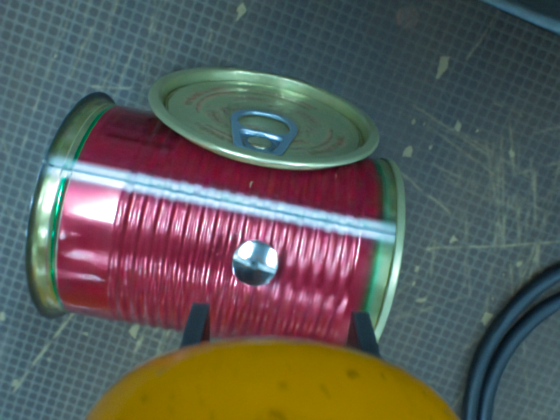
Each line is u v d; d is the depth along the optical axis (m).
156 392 0.071
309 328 0.152
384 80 0.219
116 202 0.141
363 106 0.221
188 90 0.188
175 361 0.077
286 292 0.147
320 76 0.219
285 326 0.152
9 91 0.218
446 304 0.236
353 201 0.151
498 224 0.230
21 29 0.214
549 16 0.218
